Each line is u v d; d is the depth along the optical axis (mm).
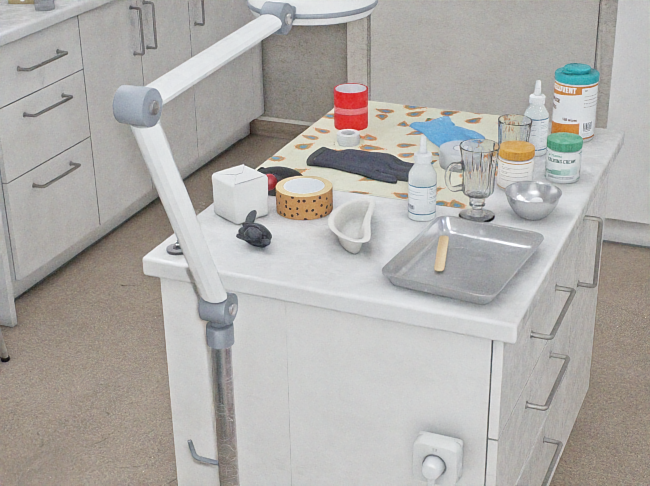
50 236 3692
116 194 4019
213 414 2213
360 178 2432
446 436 1988
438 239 2146
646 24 3605
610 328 3451
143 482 2806
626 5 3606
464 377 1951
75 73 3683
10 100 3400
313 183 2304
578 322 2626
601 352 3325
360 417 2074
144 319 3556
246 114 4869
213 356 1725
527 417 2206
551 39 4394
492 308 1901
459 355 1937
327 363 2055
